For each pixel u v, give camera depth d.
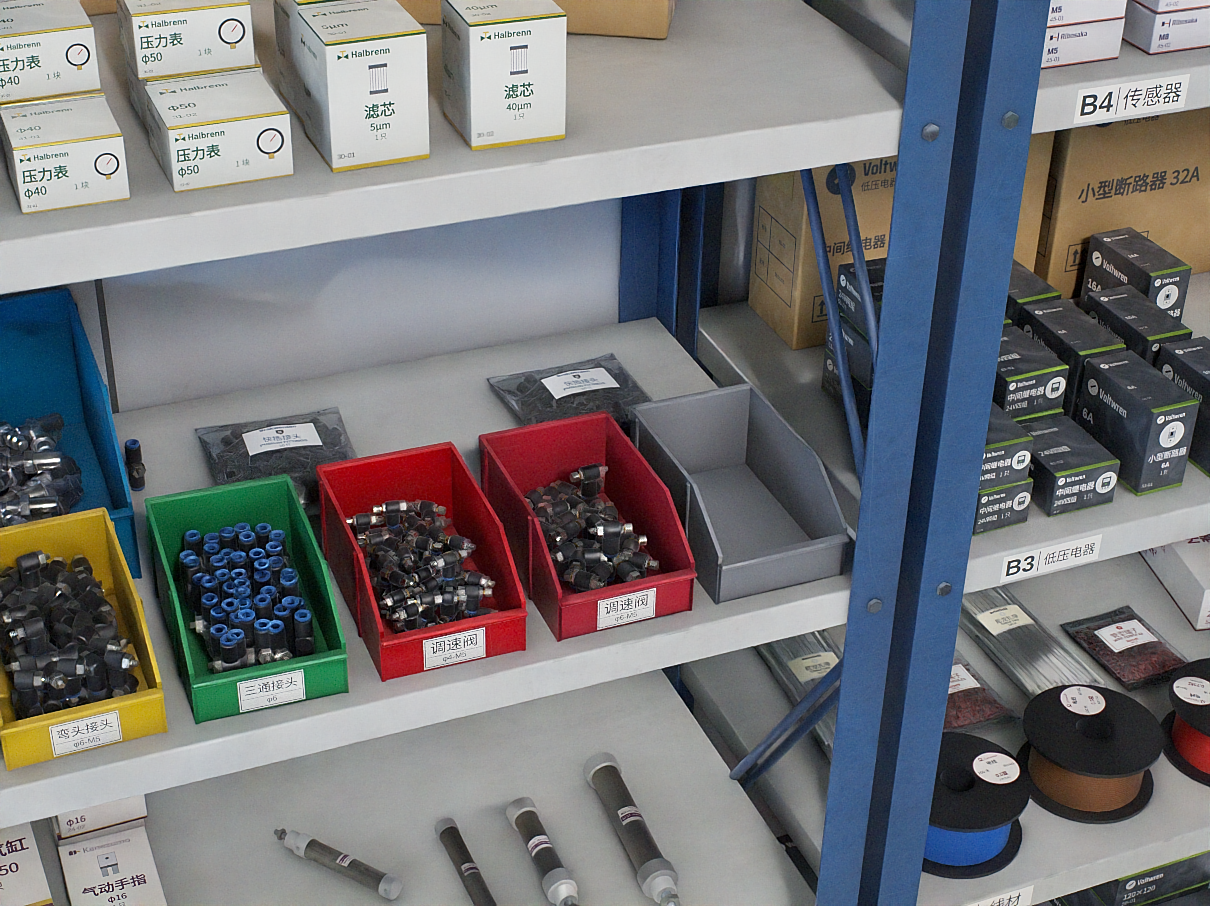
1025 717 1.805
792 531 1.489
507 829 1.751
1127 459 1.546
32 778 1.240
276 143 1.109
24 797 1.238
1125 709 1.817
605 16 1.320
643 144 1.172
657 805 1.781
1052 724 1.797
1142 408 1.514
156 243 1.079
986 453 1.454
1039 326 1.628
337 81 1.099
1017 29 1.226
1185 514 1.533
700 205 1.703
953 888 1.698
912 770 1.558
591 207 1.710
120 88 1.233
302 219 1.106
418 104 1.127
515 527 1.416
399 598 1.343
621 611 1.379
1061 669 1.931
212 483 1.535
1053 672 1.927
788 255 1.706
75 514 1.362
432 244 1.667
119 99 1.217
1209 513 1.544
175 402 1.649
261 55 1.286
